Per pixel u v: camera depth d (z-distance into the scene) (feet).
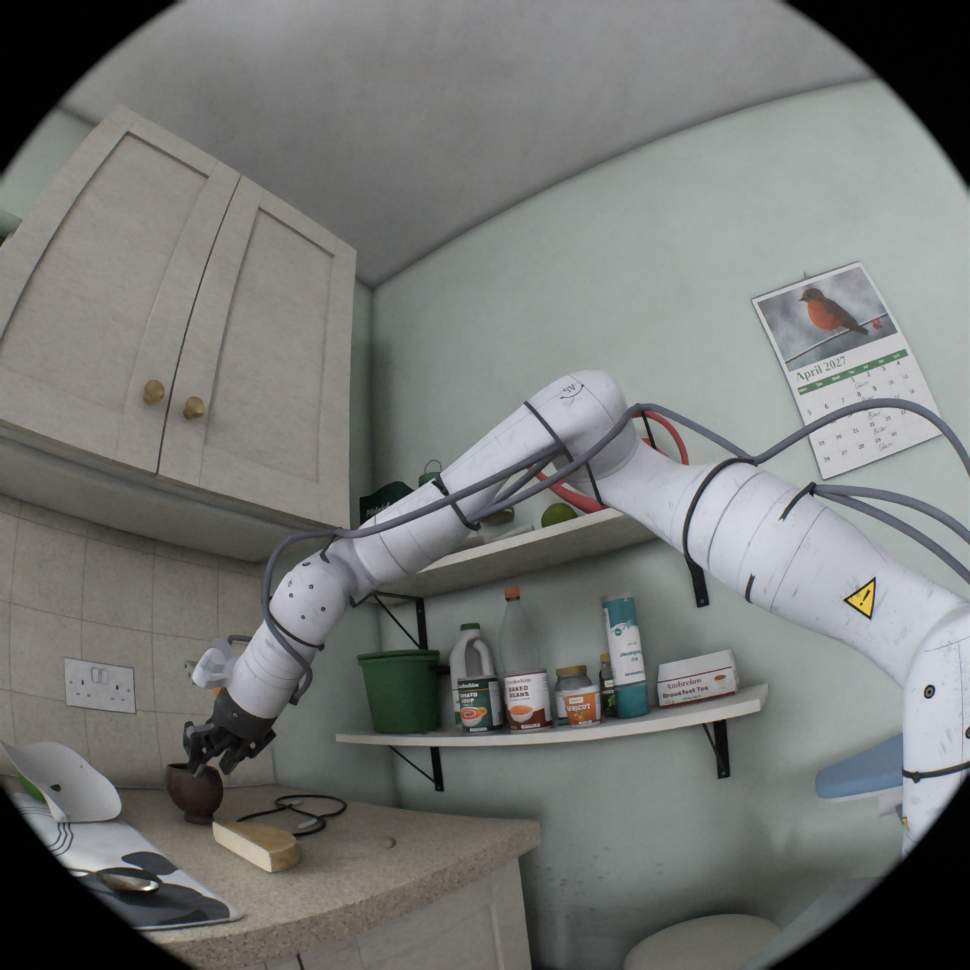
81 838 0.999
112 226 1.975
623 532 2.915
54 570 2.114
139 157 2.147
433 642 3.946
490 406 4.239
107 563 2.449
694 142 3.706
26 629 1.834
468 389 4.427
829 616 0.943
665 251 3.645
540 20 2.755
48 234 1.583
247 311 2.766
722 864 2.220
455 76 3.276
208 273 2.522
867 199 2.640
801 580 0.958
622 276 3.823
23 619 1.836
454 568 3.251
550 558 3.285
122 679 2.275
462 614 3.864
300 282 3.237
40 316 1.574
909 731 0.610
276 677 1.607
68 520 2.283
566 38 2.928
